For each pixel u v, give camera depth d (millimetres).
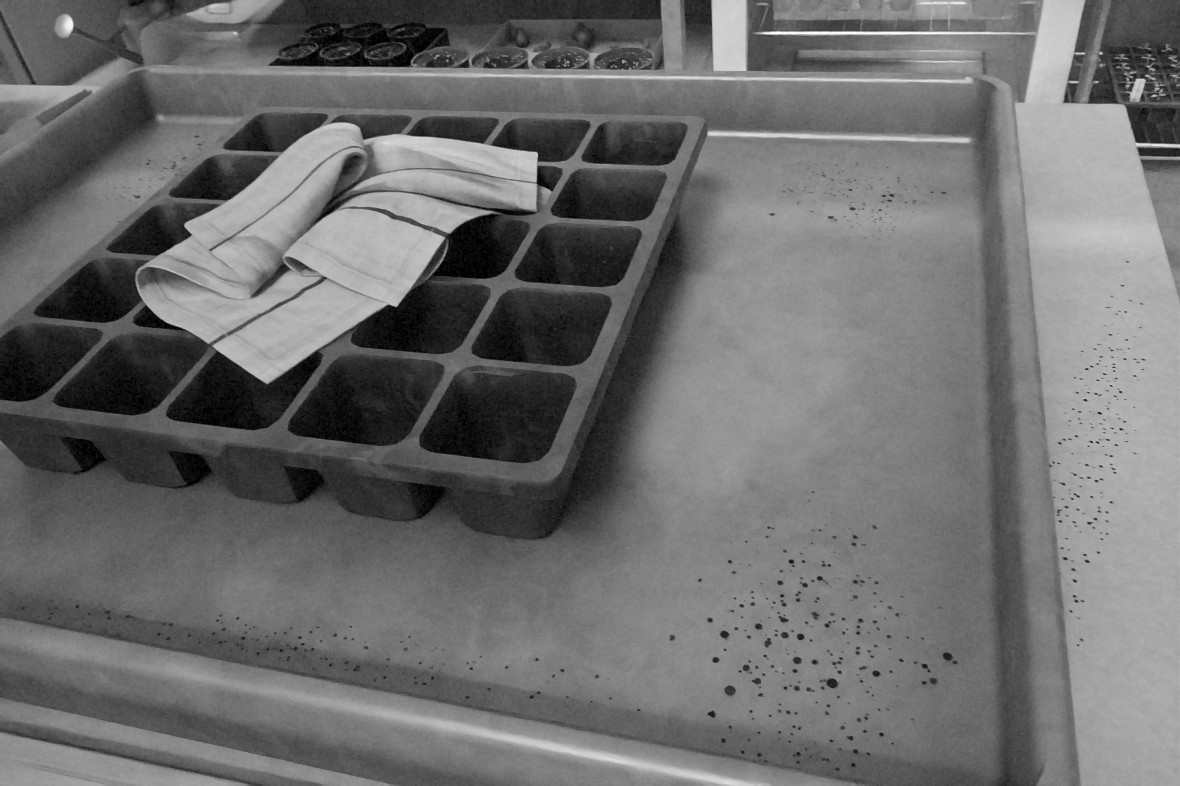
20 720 352
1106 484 384
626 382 451
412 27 2318
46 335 448
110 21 2640
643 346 470
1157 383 424
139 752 337
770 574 360
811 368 445
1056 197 543
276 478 397
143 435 380
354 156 478
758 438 414
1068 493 382
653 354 464
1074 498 380
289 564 387
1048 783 252
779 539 372
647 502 393
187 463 418
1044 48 1631
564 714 325
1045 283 485
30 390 454
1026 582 301
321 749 309
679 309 489
